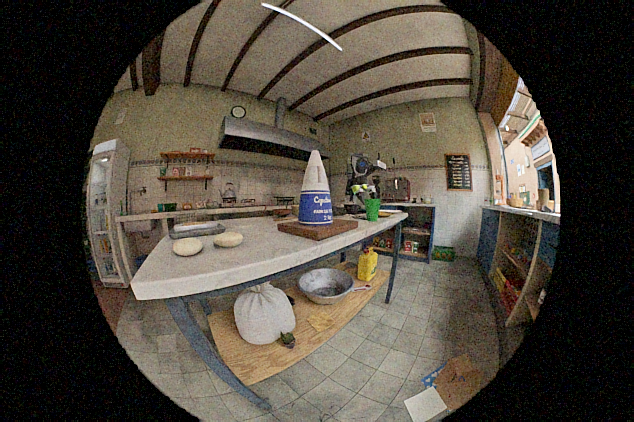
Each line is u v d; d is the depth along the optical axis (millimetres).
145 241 986
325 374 473
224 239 263
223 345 367
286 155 2590
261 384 349
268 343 453
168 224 1088
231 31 521
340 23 669
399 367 430
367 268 1011
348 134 3227
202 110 1455
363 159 635
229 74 1263
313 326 587
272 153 2410
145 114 671
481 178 1394
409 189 2269
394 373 397
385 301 1118
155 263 132
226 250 260
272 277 287
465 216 1676
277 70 1522
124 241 543
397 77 1517
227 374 155
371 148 2870
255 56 1122
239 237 295
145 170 945
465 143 1517
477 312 540
